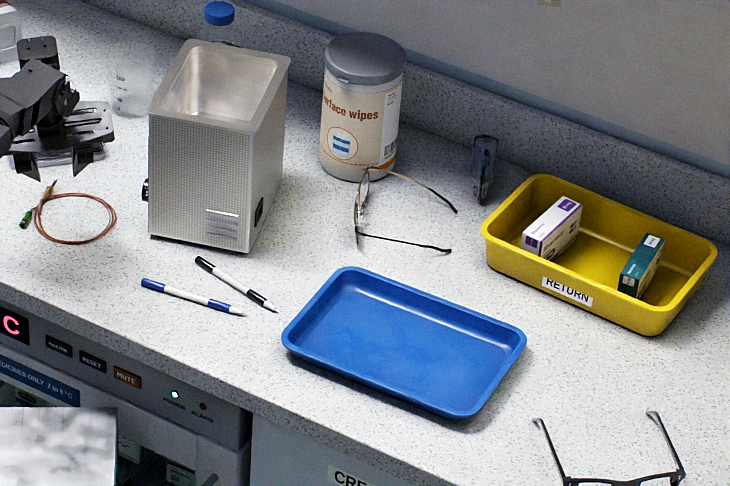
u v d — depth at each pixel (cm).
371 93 256.3
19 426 245.0
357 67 255.9
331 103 259.4
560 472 219.5
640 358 240.9
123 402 249.5
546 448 227.5
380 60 257.6
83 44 286.7
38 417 246.5
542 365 238.7
